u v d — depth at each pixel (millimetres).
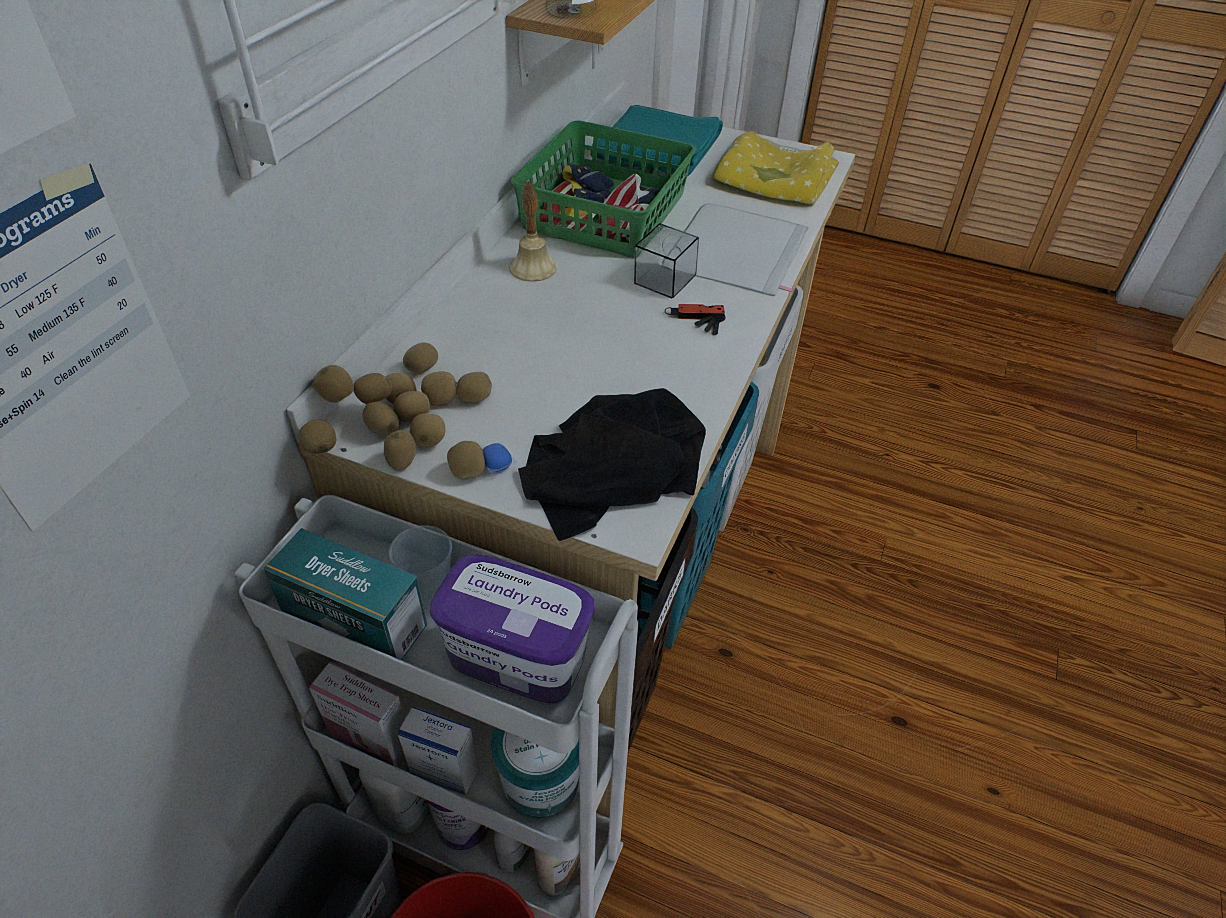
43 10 702
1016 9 2608
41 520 843
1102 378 2743
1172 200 2746
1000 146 2894
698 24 2771
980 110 2841
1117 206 2871
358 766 1348
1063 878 1677
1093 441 2539
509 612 1018
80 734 976
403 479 1148
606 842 1561
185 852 1233
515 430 1215
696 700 1922
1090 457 2492
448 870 1539
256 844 1412
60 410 826
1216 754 1864
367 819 1642
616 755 1301
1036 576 2187
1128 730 1898
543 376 1297
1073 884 1670
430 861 1546
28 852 955
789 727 1883
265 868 1397
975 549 2243
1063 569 2205
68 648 923
